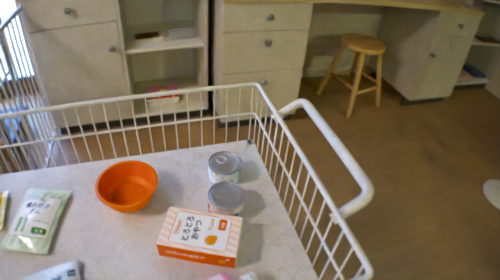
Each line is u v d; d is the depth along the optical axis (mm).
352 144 1864
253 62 1623
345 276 1218
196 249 535
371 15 2228
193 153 778
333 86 2380
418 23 1933
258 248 589
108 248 562
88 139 1752
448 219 1454
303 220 1427
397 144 1892
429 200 1549
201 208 653
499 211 1496
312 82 2402
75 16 1351
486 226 1417
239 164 705
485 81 2541
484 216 1469
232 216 594
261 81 1707
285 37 1582
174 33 1704
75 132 1792
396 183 1635
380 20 2277
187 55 2065
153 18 1844
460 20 1816
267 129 1922
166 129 1864
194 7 1816
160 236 549
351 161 509
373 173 1685
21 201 620
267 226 629
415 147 1881
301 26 1566
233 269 553
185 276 535
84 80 1564
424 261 1271
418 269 1241
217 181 695
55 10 1301
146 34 1688
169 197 669
